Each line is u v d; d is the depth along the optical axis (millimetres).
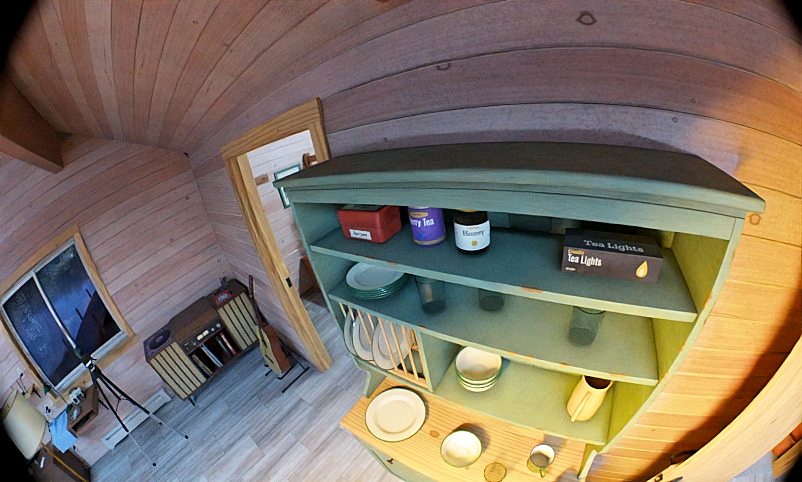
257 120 1047
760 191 212
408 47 558
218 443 1509
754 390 260
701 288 252
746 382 291
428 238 610
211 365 2177
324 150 865
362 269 867
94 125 923
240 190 1508
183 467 1201
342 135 811
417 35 530
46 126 520
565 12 340
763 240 230
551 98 452
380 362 826
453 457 765
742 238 275
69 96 467
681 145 323
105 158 1279
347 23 577
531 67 442
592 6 301
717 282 209
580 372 432
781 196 165
